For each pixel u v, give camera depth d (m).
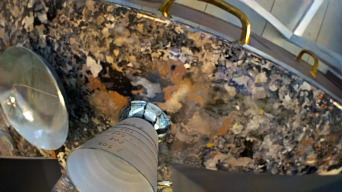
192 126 0.157
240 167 0.164
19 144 0.241
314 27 0.786
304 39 0.609
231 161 0.163
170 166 0.181
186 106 0.151
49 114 0.184
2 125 0.237
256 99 0.136
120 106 0.165
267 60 0.123
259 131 0.145
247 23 0.219
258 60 0.124
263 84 0.130
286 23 0.830
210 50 0.130
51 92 0.171
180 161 0.176
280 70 0.123
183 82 0.144
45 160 0.084
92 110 0.175
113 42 0.143
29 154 0.243
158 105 0.157
